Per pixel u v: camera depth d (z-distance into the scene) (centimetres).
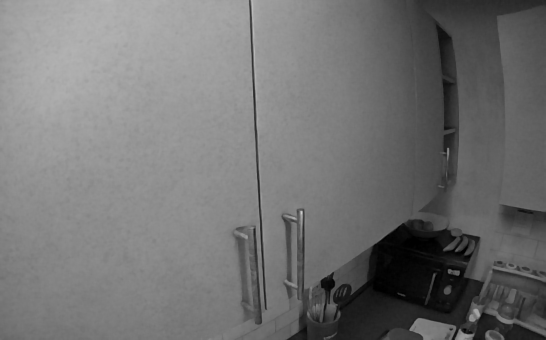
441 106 98.3
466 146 120.5
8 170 21.2
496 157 107.1
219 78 37.6
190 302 38.4
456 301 102.0
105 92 28.4
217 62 37.1
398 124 72.4
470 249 100.9
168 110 33.7
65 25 23.3
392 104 69.1
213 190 39.1
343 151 57.0
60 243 26.1
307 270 54.4
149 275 34.1
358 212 63.6
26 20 20.1
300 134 48.6
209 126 37.6
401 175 76.9
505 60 72.4
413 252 114.9
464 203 124.5
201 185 37.9
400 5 70.8
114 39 27.9
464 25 105.5
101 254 29.7
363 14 57.8
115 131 29.8
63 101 25.2
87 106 27.3
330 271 59.7
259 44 41.0
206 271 39.7
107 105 28.8
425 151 88.7
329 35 50.8
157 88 32.4
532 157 70.3
